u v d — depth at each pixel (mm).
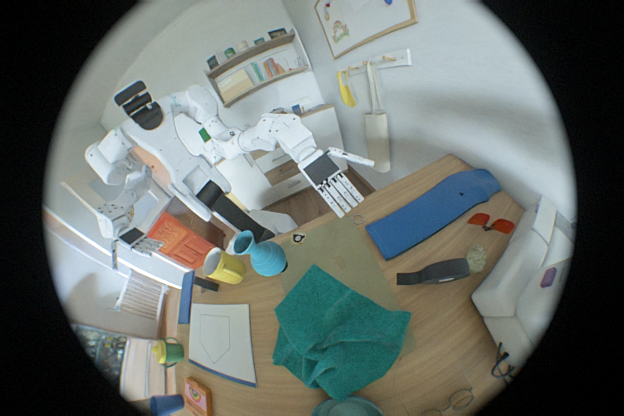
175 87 649
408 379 69
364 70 475
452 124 263
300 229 362
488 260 114
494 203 157
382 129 607
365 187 1366
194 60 555
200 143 1196
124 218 176
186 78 647
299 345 149
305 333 172
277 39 596
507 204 129
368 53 374
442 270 122
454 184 245
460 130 244
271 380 122
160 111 221
